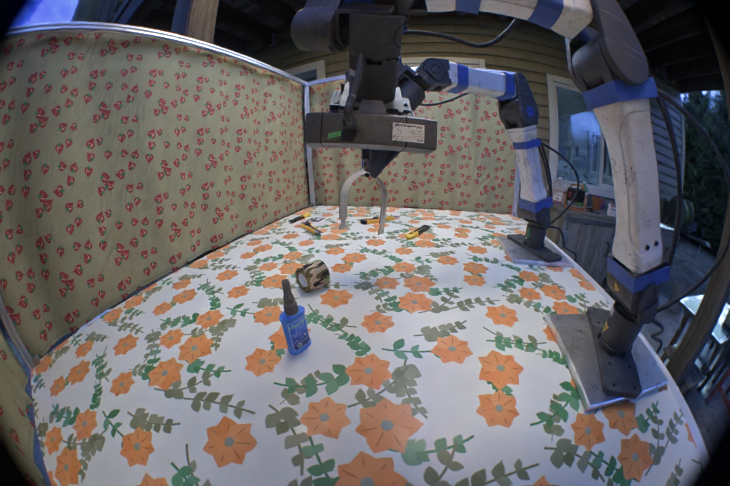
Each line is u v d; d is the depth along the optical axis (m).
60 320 0.187
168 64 0.379
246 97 0.718
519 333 0.290
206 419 0.174
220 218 0.702
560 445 0.115
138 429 0.125
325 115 0.193
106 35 0.164
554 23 0.112
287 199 1.085
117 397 0.149
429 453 0.154
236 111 0.694
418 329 0.333
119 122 0.311
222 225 0.714
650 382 0.099
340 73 1.931
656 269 0.116
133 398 0.161
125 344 0.245
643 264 0.126
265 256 0.623
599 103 0.128
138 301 0.373
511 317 0.329
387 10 0.154
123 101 0.301
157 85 0.374
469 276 0.474
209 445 0.145
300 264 0.569
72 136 0.193
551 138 1.543
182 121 0.499
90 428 0.082
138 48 0.271
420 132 0.195
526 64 1.377
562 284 0.393
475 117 0.909
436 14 1.412
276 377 0.250
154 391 0.185
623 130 0.111
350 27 0.172
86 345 0.202
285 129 0.988
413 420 0.193
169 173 0.491
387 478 0.134
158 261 0.487
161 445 0.121
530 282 0.421
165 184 0.483
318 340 0.319
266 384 0.238
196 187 0.604
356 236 0.757
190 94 0.496
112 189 0.338
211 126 0.599
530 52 1.320
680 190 0.073
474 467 0.129
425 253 0.605
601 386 0.144
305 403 0.217
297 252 0.645
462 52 1.540
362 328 0.343
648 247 0.120
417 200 1.137
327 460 0.153
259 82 0.779
